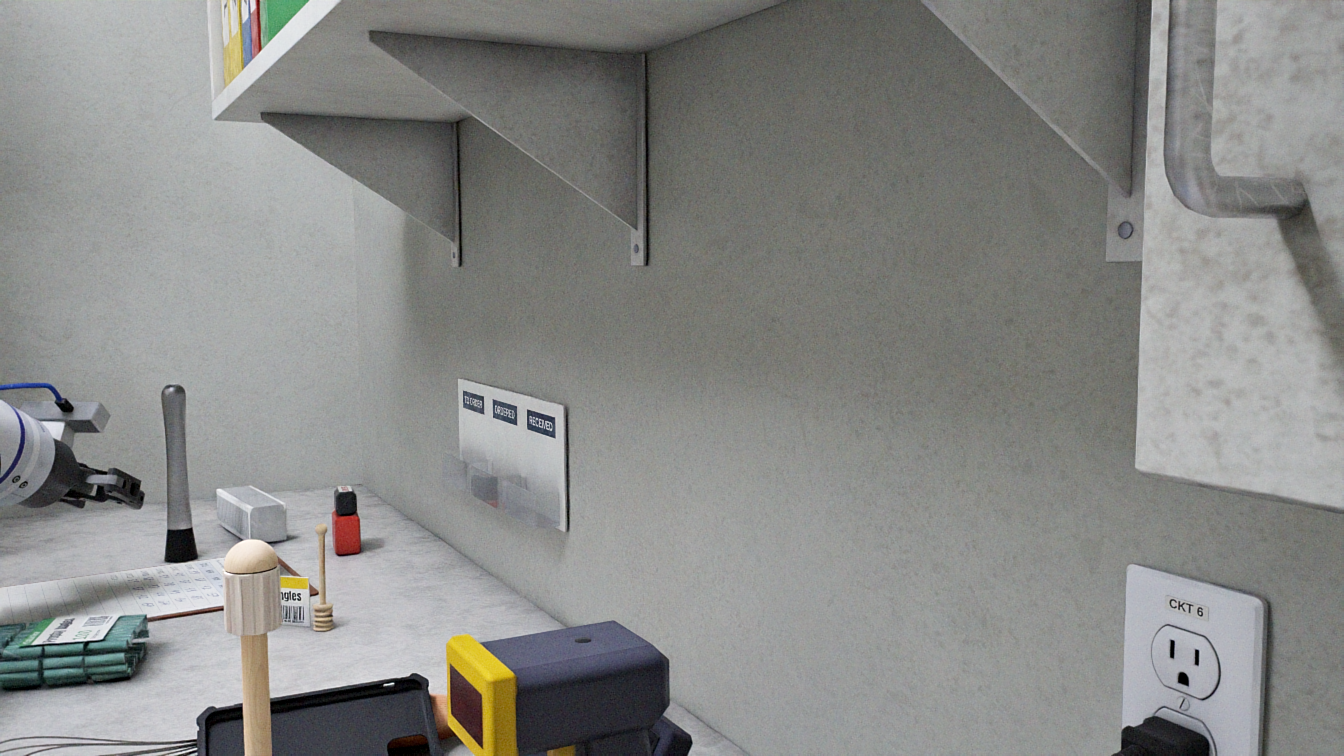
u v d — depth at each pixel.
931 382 0.669
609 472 1.071
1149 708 0.536
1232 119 0.235
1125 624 0.546
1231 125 0.235
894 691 0.714
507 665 0.576
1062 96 0.505
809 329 0.775
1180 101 0.207
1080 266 0.568
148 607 1.238
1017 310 0.606
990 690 0.639
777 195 0.801
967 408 0.644
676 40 0.904
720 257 0.873
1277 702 0.487
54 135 1.705
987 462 0.632
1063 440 0.583
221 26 1.360
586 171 0.952
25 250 1.700
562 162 0.942
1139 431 0.259
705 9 0.796
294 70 1.033
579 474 1.134
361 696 0.870
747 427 0.851
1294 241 0.225
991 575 0.634
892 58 0.685
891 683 0.716
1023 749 0.619
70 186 1.720
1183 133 0.207
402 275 1.673
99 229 1.743
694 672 0.944
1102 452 0.562
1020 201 0.601
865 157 0.712
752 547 0.854
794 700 0.814
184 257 1.802
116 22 1.731
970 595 0.649
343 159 1.355
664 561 0.981
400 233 1.671
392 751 0.875
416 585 1.330
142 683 1.023
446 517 1.540
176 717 0.945
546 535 1.221
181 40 1.775
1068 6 0.503
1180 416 0.249
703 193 0.891
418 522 1.664
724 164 0.861
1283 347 0.228
